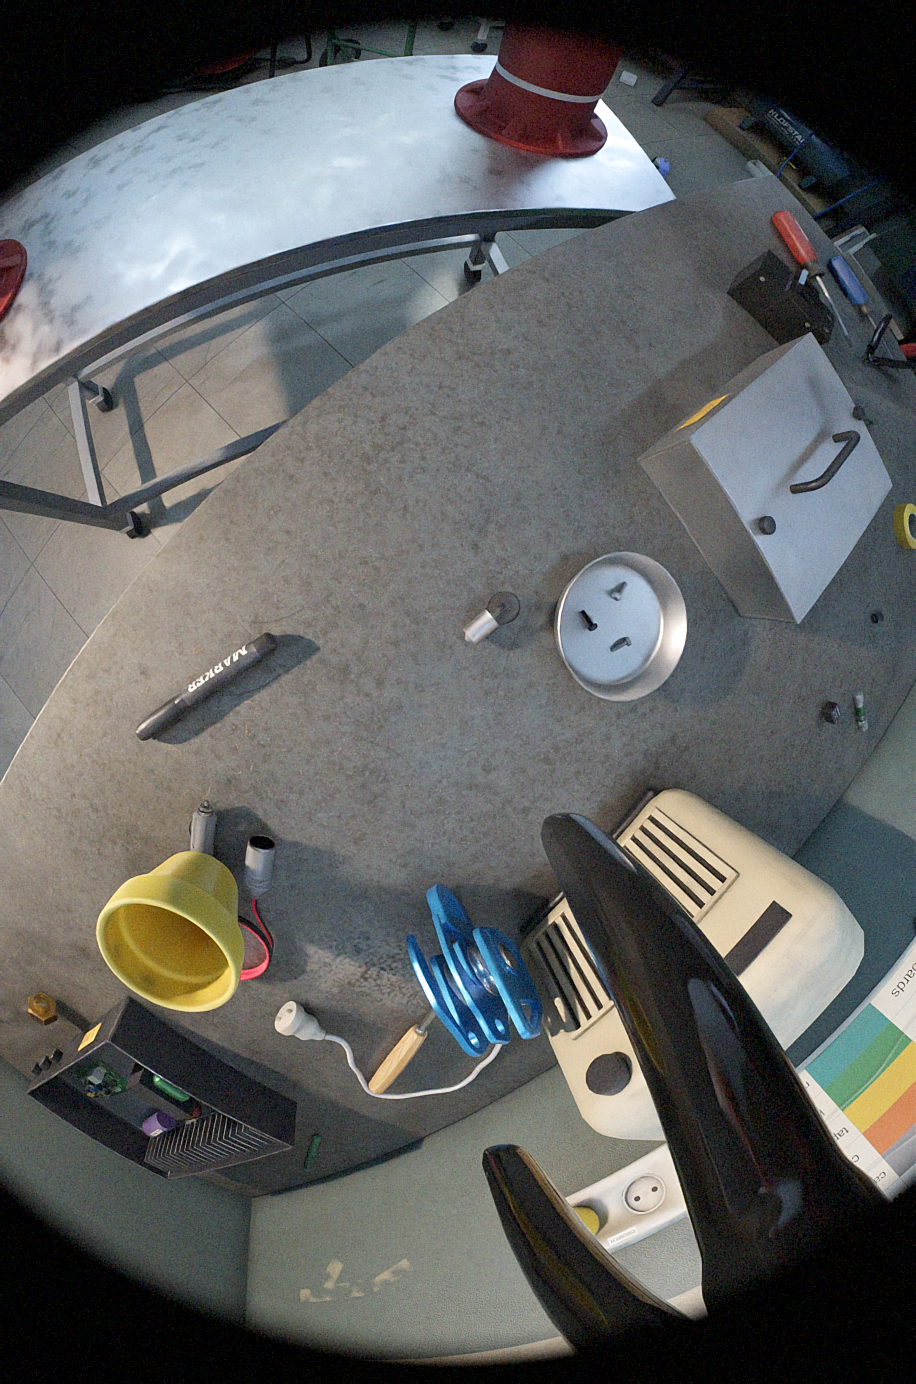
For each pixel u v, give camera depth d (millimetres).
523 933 408
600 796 403
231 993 259
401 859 384
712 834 303
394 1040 429
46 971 352
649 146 930
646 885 51
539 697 375
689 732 406
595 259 305
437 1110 471
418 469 326
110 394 925
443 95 287
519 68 206
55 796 324
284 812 361
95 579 1027
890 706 462
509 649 364
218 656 330
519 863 403
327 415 307
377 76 261
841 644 424
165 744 335
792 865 242
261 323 962
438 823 383
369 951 399
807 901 210
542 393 327
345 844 374
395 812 375
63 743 318
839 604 413
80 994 364
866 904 353
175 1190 408
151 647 319
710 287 323
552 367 324
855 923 210
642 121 888
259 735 346
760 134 834
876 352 364
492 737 375
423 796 376
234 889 329
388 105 284
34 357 299
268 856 341
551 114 273
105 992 368
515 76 221
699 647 391
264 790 355
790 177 911
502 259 838
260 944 381
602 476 348
